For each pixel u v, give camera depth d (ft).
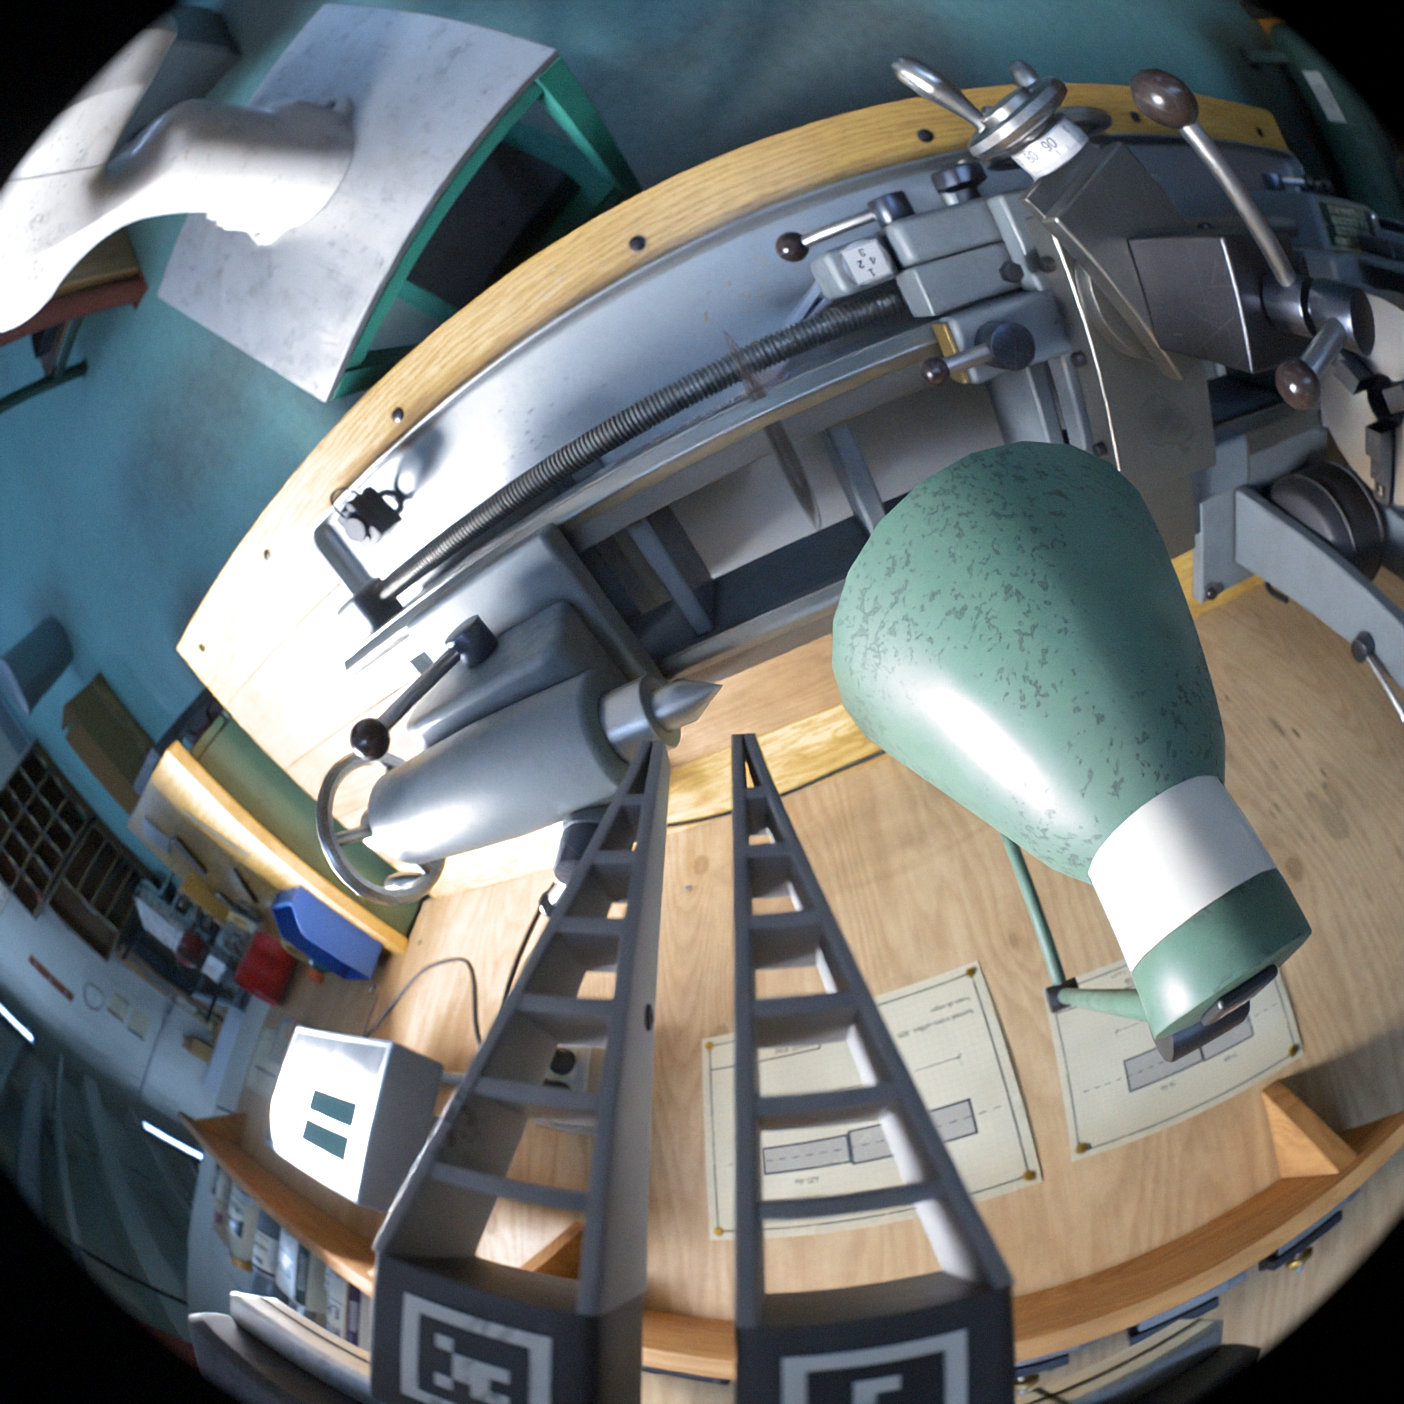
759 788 0.258
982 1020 1.175
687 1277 0.857
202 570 4.221
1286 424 0.697
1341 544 0.884
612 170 1.855
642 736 0.660
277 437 3.516
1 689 5.406
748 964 0.178
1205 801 0.266
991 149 0.365
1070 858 0.353
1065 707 0.348
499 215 2.013
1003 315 0.633
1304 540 0.994
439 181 0.992
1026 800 0.377
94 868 7.831
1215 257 0.275
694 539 1.573
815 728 2.016
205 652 1.798
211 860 2.229
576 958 0.211
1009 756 0.388
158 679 5.143
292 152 0.643
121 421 2.957
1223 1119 0.560
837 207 0.999
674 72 2.044
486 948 2.328
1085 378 0.654
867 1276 0.718
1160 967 0.233
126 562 4.011
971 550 0.430
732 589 1.279
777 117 2.297
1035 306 0.616
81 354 2.205
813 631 1.086
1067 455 0.435
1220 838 0.241
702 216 1.033
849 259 0.671
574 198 2.211
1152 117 0.166
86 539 3.690
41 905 5.192
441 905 2.770
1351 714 0.960
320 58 0.503
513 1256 1.001
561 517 0.927
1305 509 0.996
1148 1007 0.237
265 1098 1.956
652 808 0.253
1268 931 0.178
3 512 2.874
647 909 0.215
